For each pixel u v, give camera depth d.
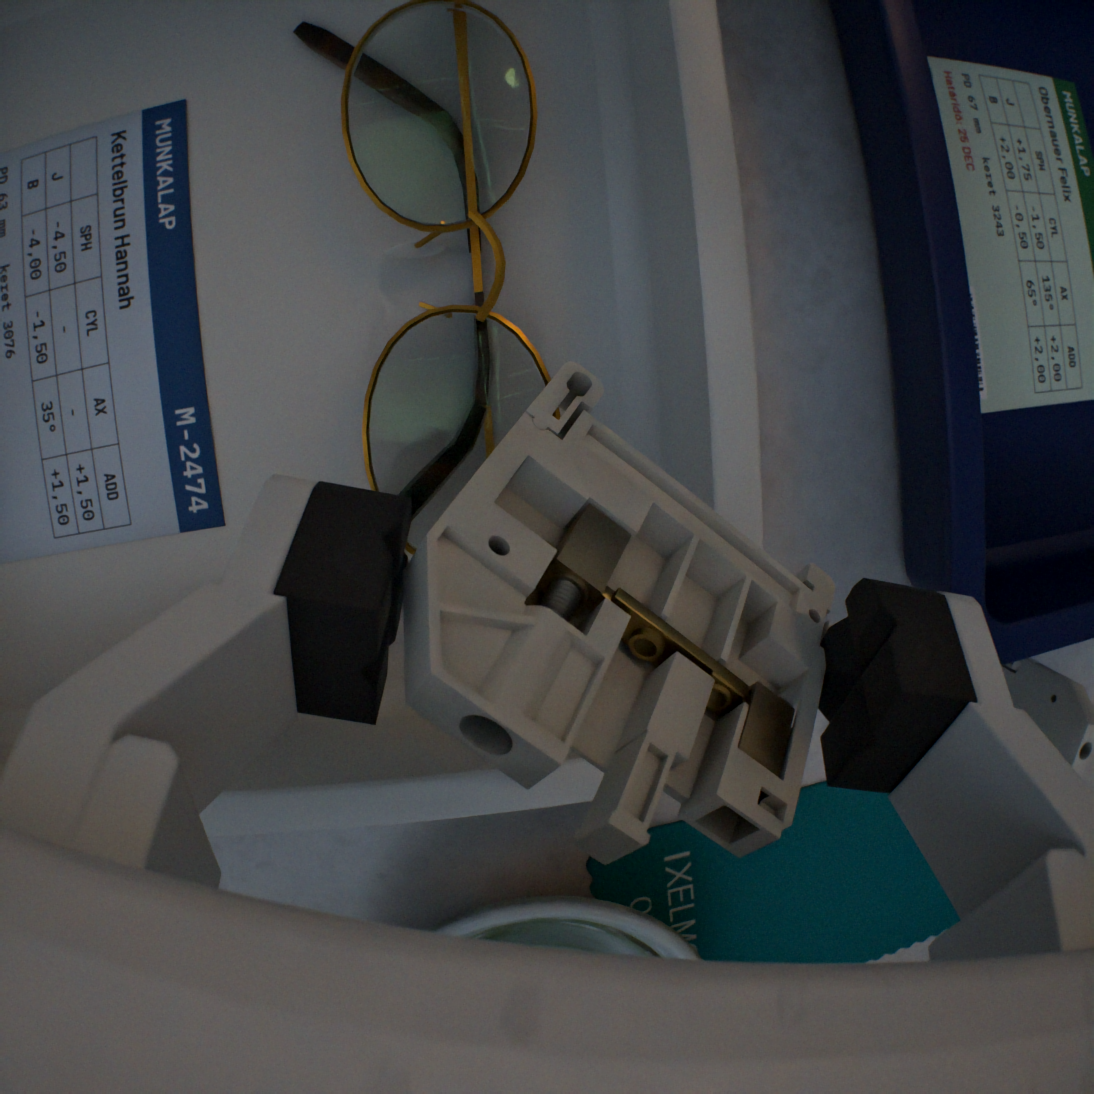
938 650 0.078
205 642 0.064
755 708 0.084
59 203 0.158
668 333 0.168
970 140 0.181
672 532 0.095
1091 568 0.196
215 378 0.173
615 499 0.090
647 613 0.084
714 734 0.084
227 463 0.177
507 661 0.073
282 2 0.155
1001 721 0.072
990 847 0.072
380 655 0.081
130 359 0.169
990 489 0.202
